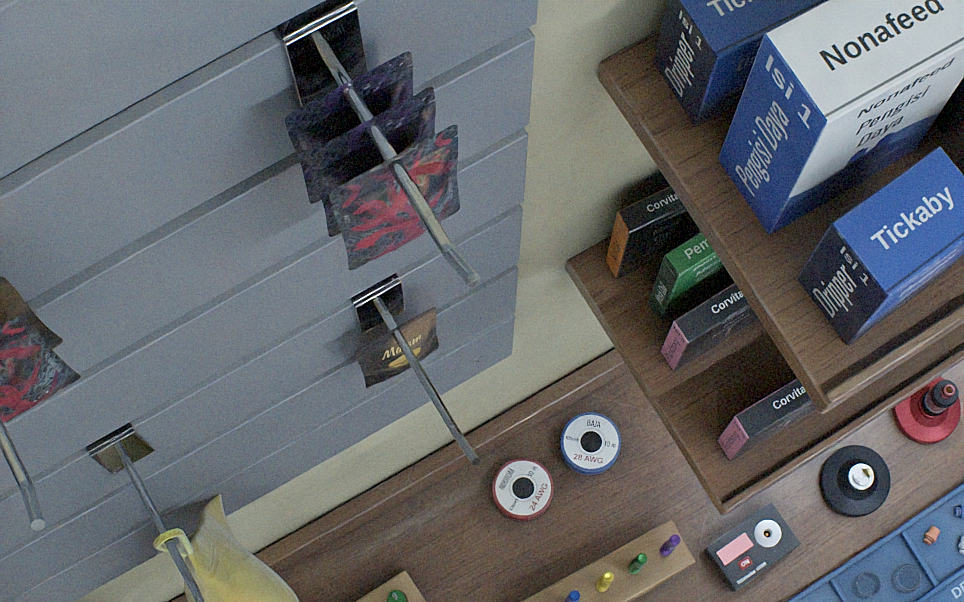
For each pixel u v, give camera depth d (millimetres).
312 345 804
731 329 962
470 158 699
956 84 629
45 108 448
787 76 579
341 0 499
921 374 977
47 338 553
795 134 601
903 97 597
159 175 531
